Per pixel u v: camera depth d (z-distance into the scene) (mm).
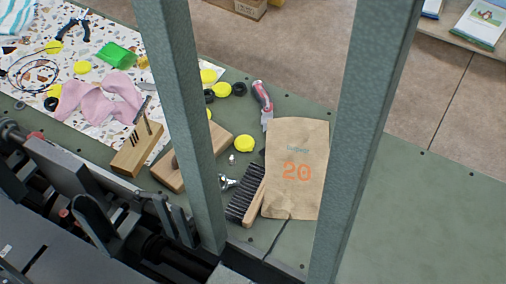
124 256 1354
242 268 1519
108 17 1545
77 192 1129
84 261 1140
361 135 539
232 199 1182
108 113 1339
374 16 410
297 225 1179
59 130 1329
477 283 1102
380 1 396
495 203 1202
